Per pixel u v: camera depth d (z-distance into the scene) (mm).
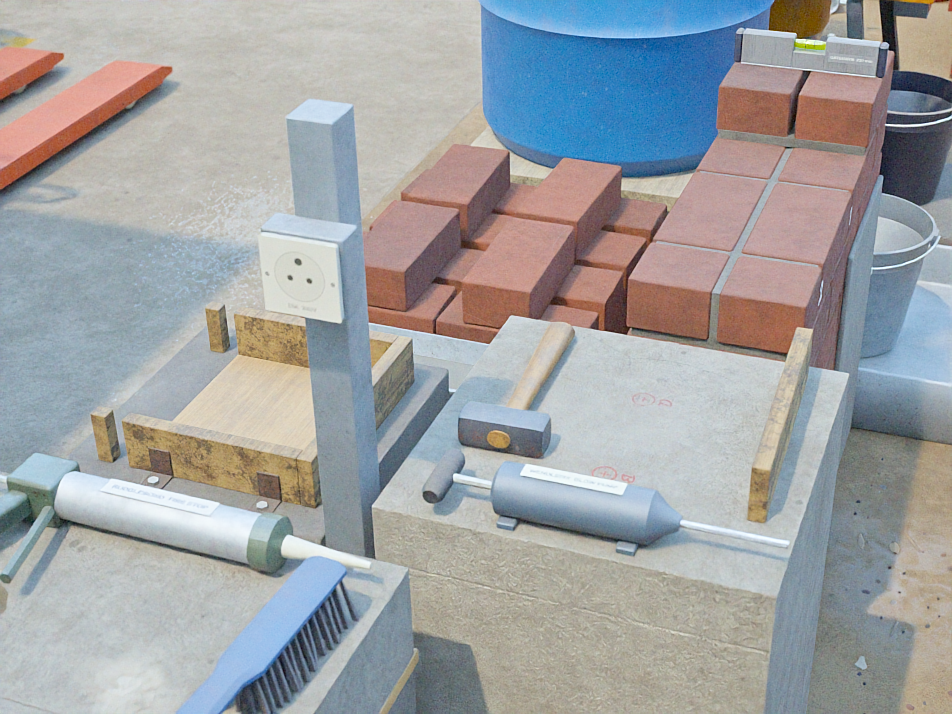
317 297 1471
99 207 3717
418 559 1627
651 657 1573
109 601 1489
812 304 1892
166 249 3511
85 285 3368
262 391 1994
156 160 3957
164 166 3922
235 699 1343
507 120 2817
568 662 1621
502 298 2229
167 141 4064
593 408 1766
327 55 4613
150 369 3052
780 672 1642
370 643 1456
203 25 4883
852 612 2370
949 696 2207
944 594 2401
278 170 3882
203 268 3425
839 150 2230
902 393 2734
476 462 1678
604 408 1765
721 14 2630
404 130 4090
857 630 2334
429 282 2377
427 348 2271
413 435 1956
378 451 1875
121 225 3627
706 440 1704
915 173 3458
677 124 2703
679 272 1924
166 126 4155
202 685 1291
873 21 4759
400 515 1604
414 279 2314
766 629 1497
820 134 2230
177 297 3310
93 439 1914
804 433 1711
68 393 2981
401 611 1524
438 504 1613
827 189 2125
